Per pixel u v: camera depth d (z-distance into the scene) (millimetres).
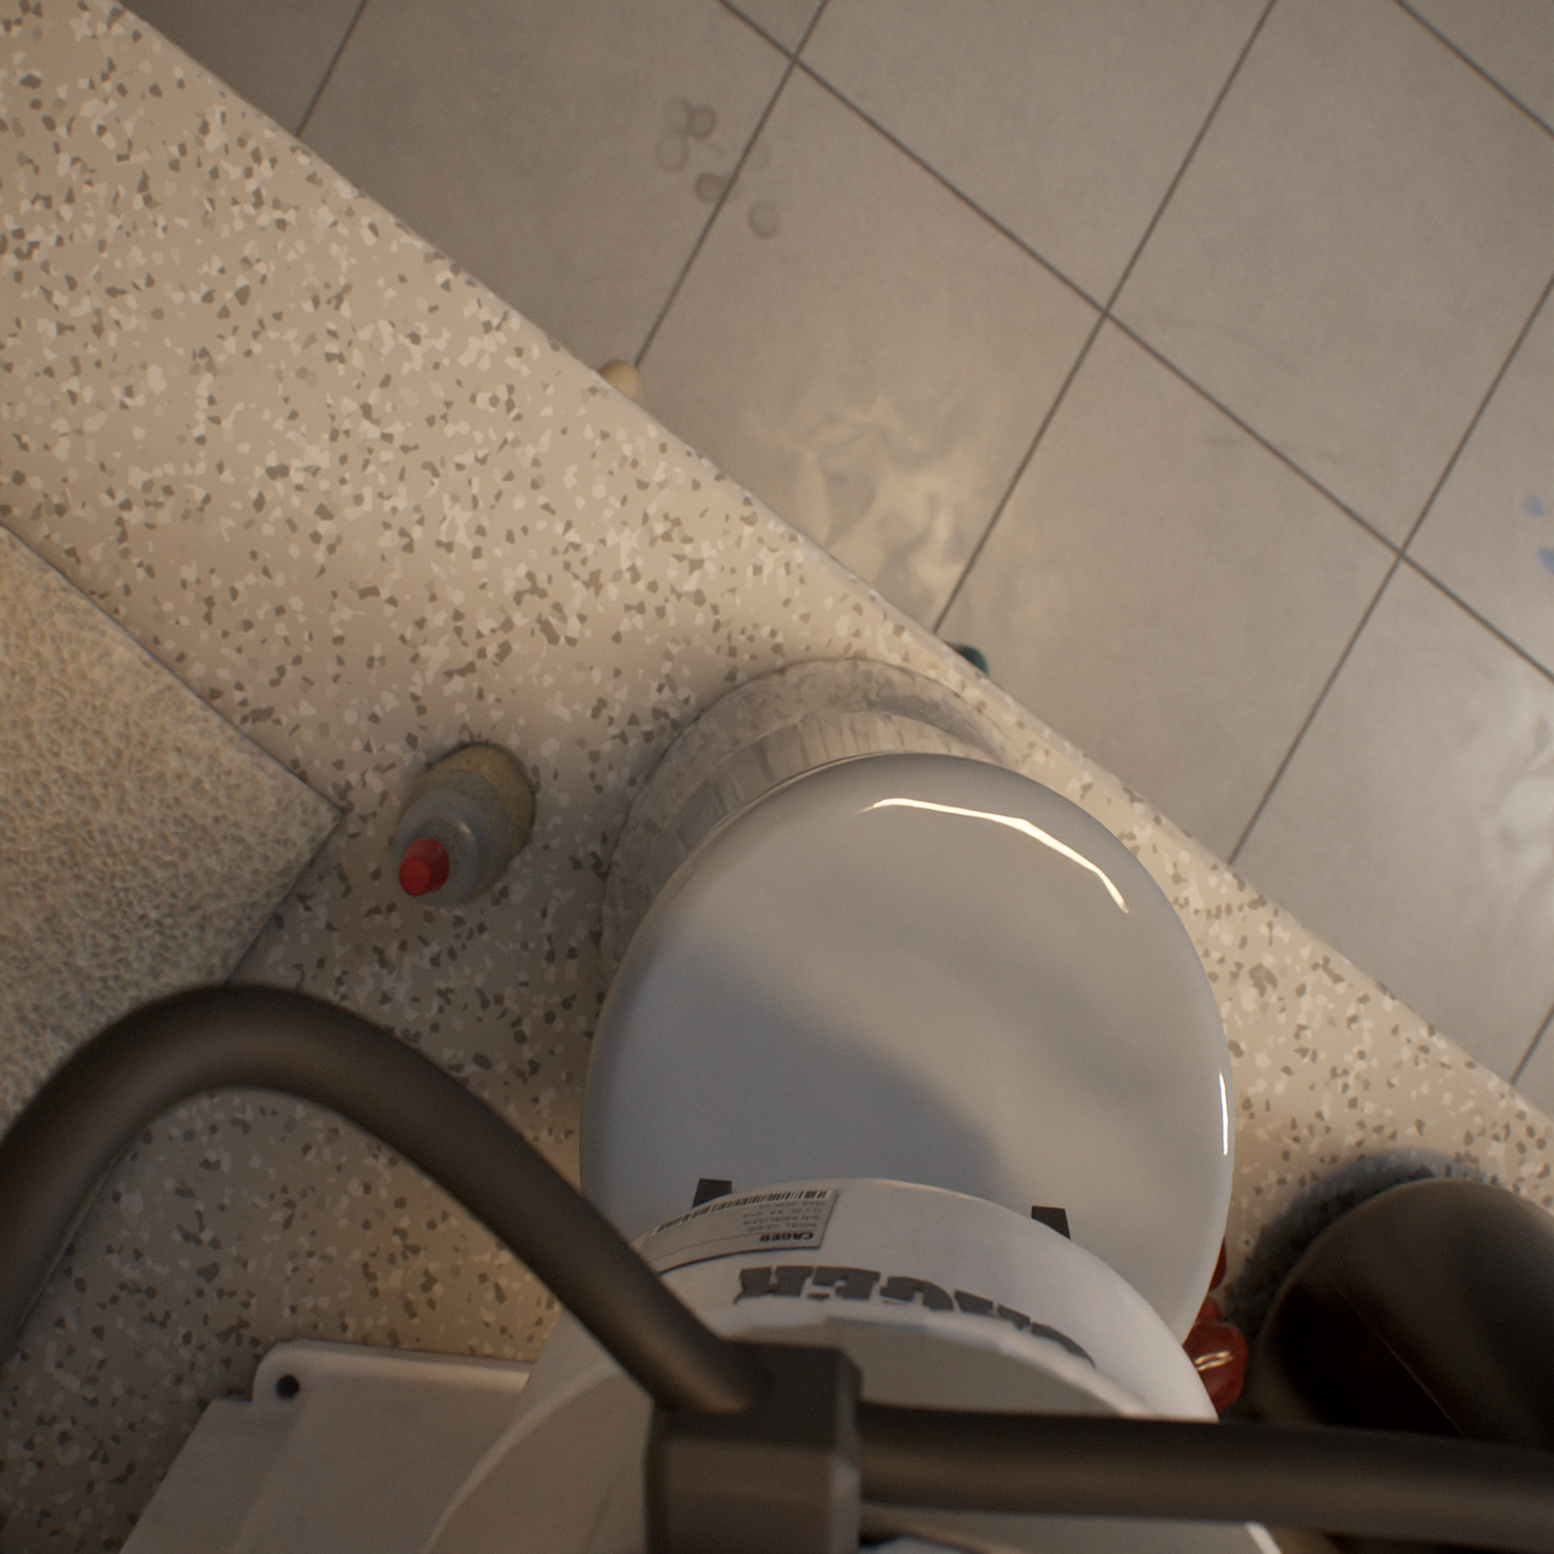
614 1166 210
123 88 317
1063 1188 214
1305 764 1274
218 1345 342
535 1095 340
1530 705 1278
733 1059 210
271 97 1186
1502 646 1272
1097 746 1264
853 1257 143
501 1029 339
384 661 330
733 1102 210
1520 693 1277
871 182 1213
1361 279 1239
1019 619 1251
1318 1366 312
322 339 323
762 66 1201
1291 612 1261
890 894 209
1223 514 1251
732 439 1226
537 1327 345
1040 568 1248
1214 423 1244
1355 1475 85
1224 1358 307
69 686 322
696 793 282
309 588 328
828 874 208
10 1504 343
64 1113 72
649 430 329
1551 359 1252
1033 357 1232
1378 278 1239
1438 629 1268
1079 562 1249
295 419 325
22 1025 328
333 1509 290
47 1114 72
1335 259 1236
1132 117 1218
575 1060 340
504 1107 340
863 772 209
